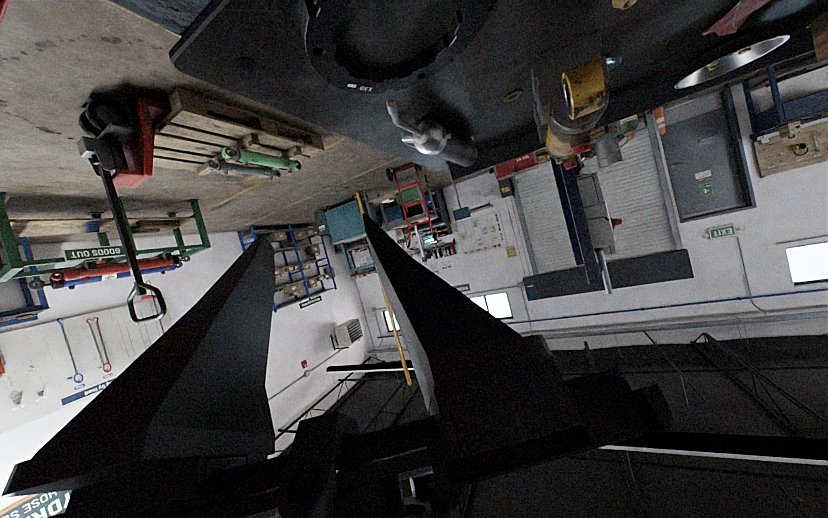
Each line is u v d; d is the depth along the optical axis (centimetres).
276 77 32.3
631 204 561.5
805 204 467.4
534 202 633.5
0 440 299.6
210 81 30.3
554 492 333.9
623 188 561.9
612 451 370.8
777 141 467.2
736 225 505.7
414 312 7.3
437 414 6.8
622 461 308.2
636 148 543.6
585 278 600.8
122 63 138.1
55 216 286.9
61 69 132.8
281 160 239.9
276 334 608.0
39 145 179.2
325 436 6.6
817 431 326.0
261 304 10.7
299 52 29.6
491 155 88.0
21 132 164.6
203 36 24.9
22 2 103.2
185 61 27.0
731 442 240.8
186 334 7.7
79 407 350.9
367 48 31.6
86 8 110.6
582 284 604.9
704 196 529.0
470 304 7.3
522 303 682.3
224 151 199.4
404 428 7.7
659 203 542.7
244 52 27.7
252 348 9.8
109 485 6.7
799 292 480.8
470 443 6.0
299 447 6.4
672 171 530.7
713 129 510.9
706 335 489.3
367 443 7.7
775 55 60.8
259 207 452.1
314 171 356.7
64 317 356.1
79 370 354.4
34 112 153.0
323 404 676.0
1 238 216.3
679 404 412.2
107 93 153.4
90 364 363.5
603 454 368.4
